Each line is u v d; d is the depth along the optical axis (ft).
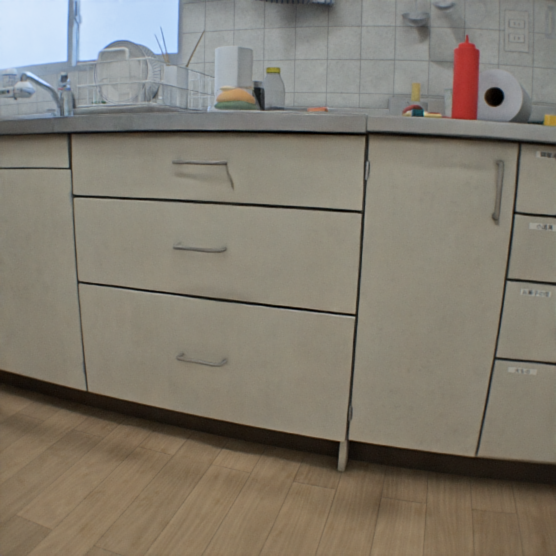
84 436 4.360
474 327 3.396
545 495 3.565
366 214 3.454
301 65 5.176
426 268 3.411
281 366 3.890
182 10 5.409
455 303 3.402
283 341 3.839
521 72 4.552
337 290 3.628
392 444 3.765
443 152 3.215
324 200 3.515
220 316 3.950
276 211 3.634
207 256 3.871
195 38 5.439
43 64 6.352
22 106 6.313
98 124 3.828
